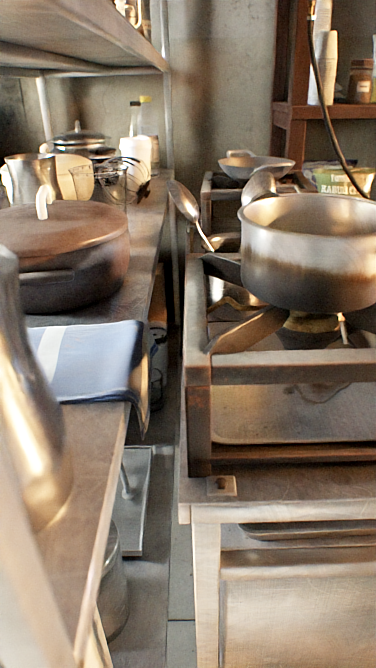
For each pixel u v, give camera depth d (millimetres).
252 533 531
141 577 979
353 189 1457
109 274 634
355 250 412
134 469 1218
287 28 1450
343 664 734
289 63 1545
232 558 535
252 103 1610
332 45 1223
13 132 1651
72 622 260
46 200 682
